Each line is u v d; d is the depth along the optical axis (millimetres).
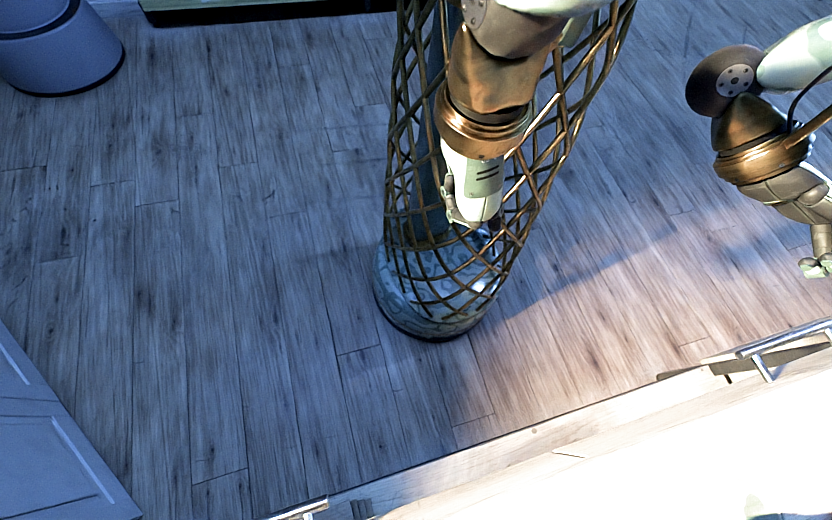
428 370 1043
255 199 1219
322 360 1024
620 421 844
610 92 1642
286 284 1106
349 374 1016
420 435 970
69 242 1090
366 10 1691
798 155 285
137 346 989
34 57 1190
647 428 386
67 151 1220
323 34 1603
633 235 1320
